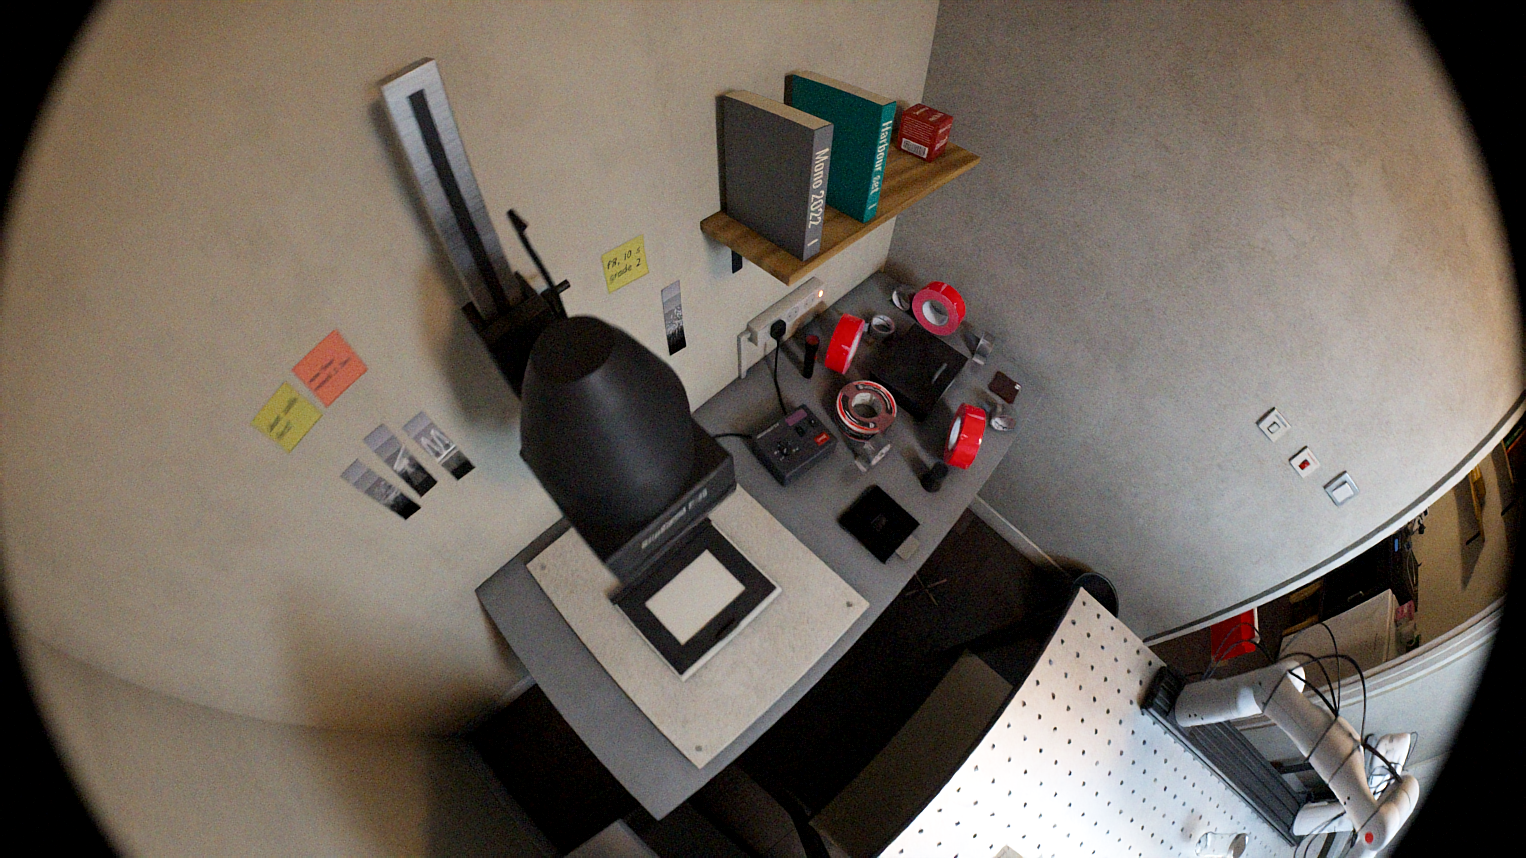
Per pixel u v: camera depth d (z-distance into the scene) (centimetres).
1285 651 121.4
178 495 29.2
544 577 93.1
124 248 14.3
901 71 87.0
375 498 59.2
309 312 37.9
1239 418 77.4
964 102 92.2
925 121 85.0
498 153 45.6
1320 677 84.5
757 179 67.6
